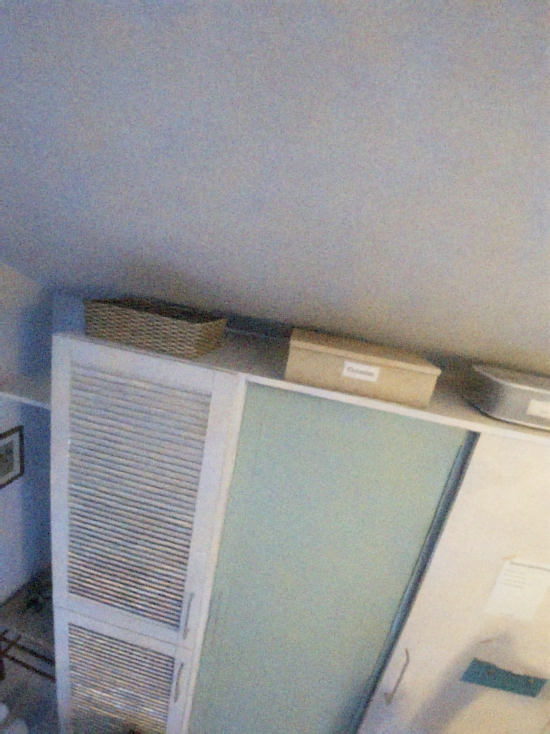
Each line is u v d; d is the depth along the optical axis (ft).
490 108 1.200
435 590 3.252
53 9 1.172
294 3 1.025
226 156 1.750
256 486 3.413
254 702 4.141
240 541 3.592
